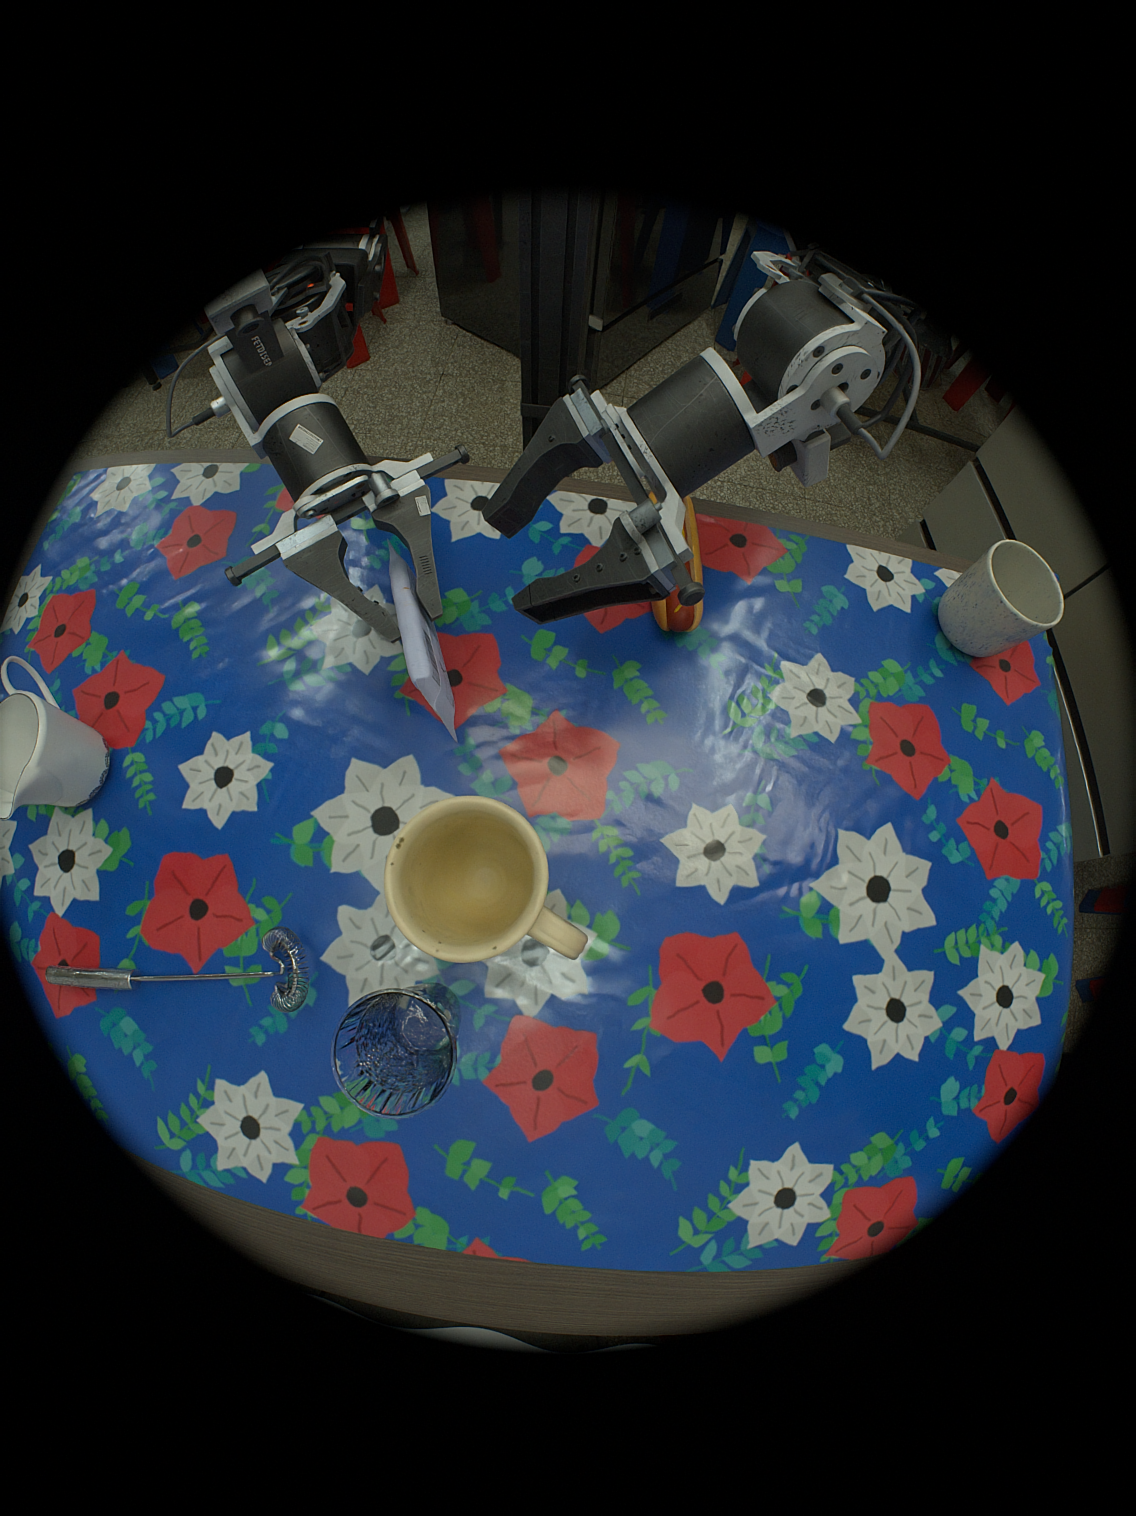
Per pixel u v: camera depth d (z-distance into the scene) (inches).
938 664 17.67
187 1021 13.56
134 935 14.06
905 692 17.30
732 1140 13.50
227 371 10.30
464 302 59.77
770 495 59.19
